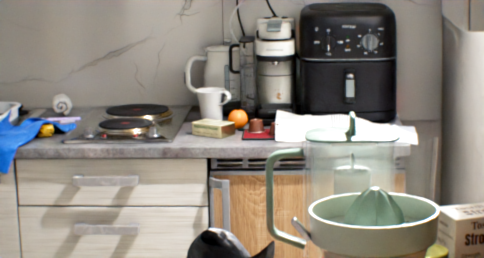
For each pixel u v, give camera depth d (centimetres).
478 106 251.8
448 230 162.7
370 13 288.8
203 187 274.4
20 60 327.3
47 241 279.5
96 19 323.7
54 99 315.2
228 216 271.4
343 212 148.6
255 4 320.3
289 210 274.5
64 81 327.8
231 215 275.5
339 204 148.2
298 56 318.5
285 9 320.1
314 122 280.4
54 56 326.5
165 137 278.8
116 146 272.8
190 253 148.3
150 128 278.4
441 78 321.6
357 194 149.0
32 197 277.4
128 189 275.5
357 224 138.8
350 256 135.0
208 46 323.5
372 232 133.0
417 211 146.1
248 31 322.0
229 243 147.9
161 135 281.2
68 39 325.3
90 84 327.6
